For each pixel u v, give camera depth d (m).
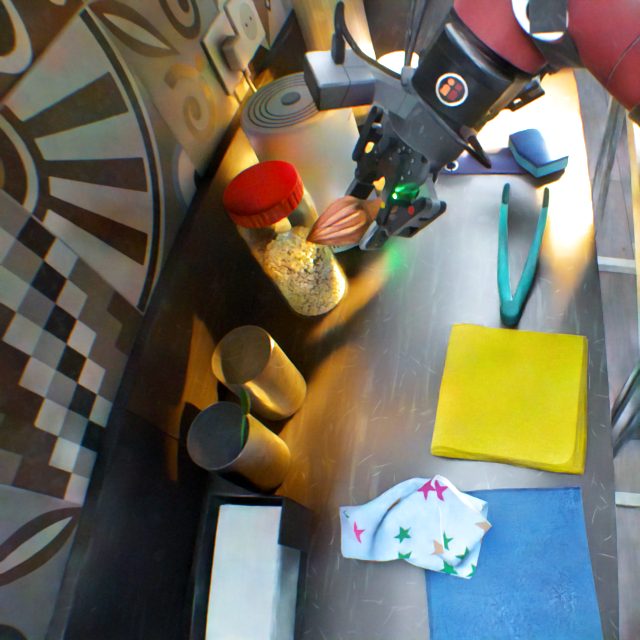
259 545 0.496
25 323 0.342
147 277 0.491
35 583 0.350
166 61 0.477
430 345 0.665
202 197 0.559
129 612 0.437
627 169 2.056
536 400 0.621
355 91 0.303
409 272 0.716
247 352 0.595
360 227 0.451
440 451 0.593
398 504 0.554
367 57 0.300
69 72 0.364
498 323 0.675
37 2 0.337
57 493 0.375
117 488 0.431
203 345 0.584
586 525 0.563
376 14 1.062
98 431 0.426
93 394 0.419
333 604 0.535
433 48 0.297
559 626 0.503
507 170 0.793
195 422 0.509
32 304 0.347
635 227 0.749
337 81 0.292
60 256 0.371
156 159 0.483
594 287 0.695
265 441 0.536
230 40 0.563
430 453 0.604
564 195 0.770
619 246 1.876
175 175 0.520
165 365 0.508
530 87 0.622
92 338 0.415
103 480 0.414
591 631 0.500
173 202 0.523
